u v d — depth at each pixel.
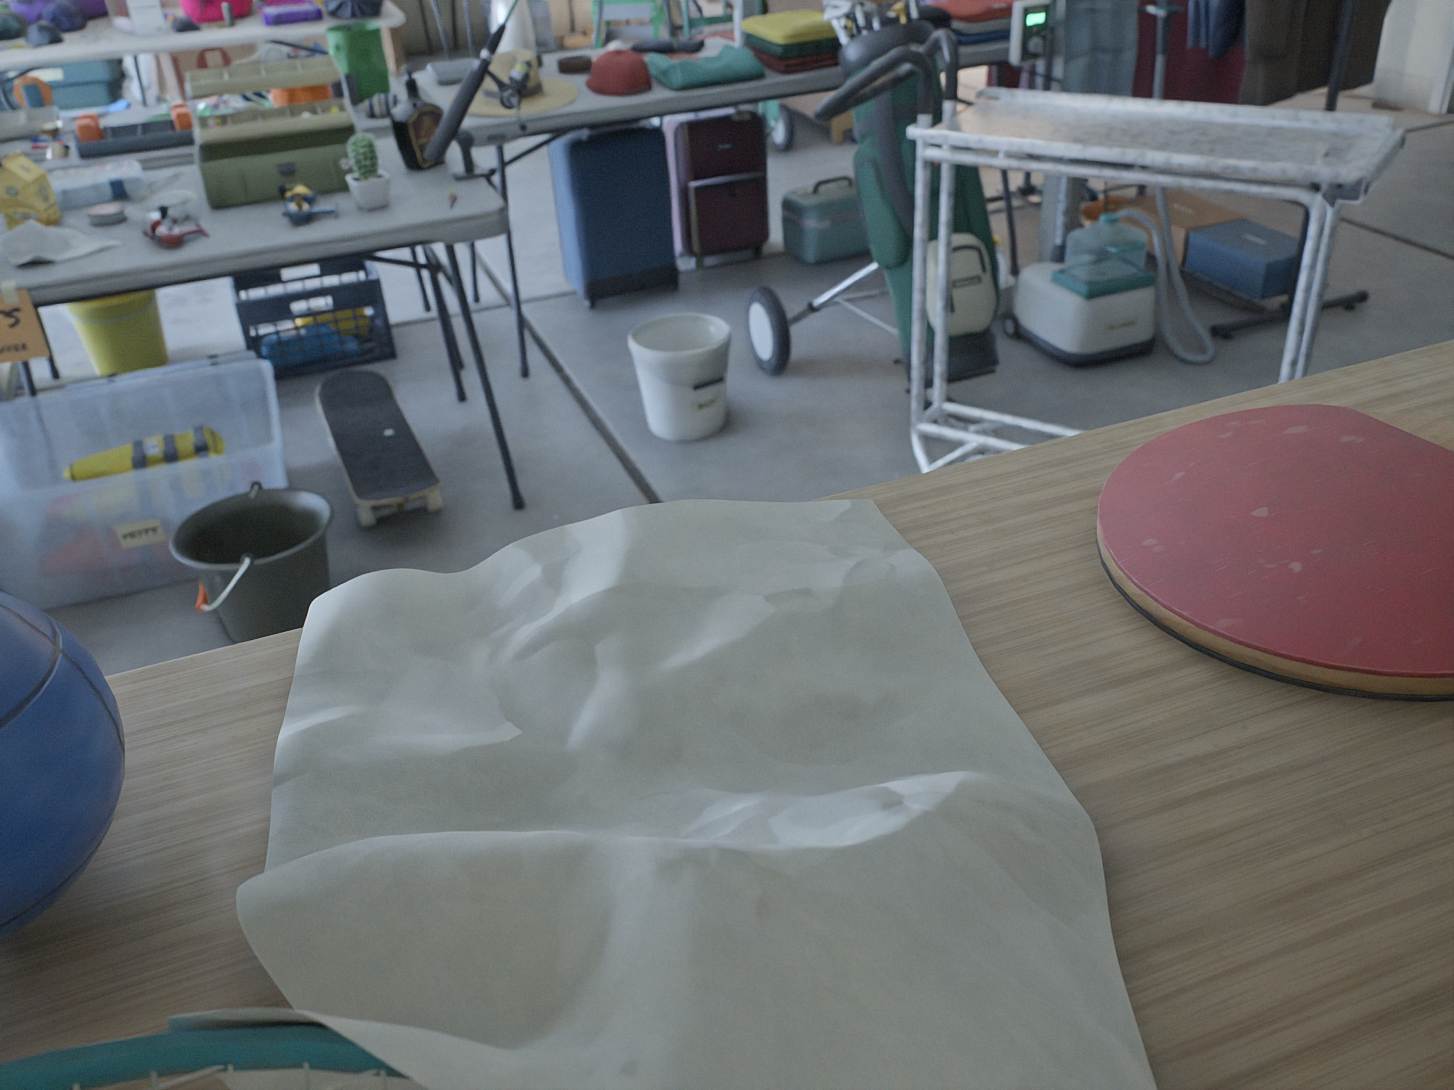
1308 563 0.382
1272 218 4.610
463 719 0.356
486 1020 0.242
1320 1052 0.257
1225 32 3.500
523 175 5.660
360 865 0.263
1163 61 3.514
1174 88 4.002
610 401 3.639
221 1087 0.265
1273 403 0.497
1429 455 0.425
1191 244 3.980
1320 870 0.297
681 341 3.493
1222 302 3.988
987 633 0.381
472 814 0.323
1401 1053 0.257
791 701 0.348
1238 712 0.345
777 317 3.571
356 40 3.575
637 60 3.570
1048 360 3.703
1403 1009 0.265
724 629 0.368
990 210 4.882
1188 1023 0.264
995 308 3.266
